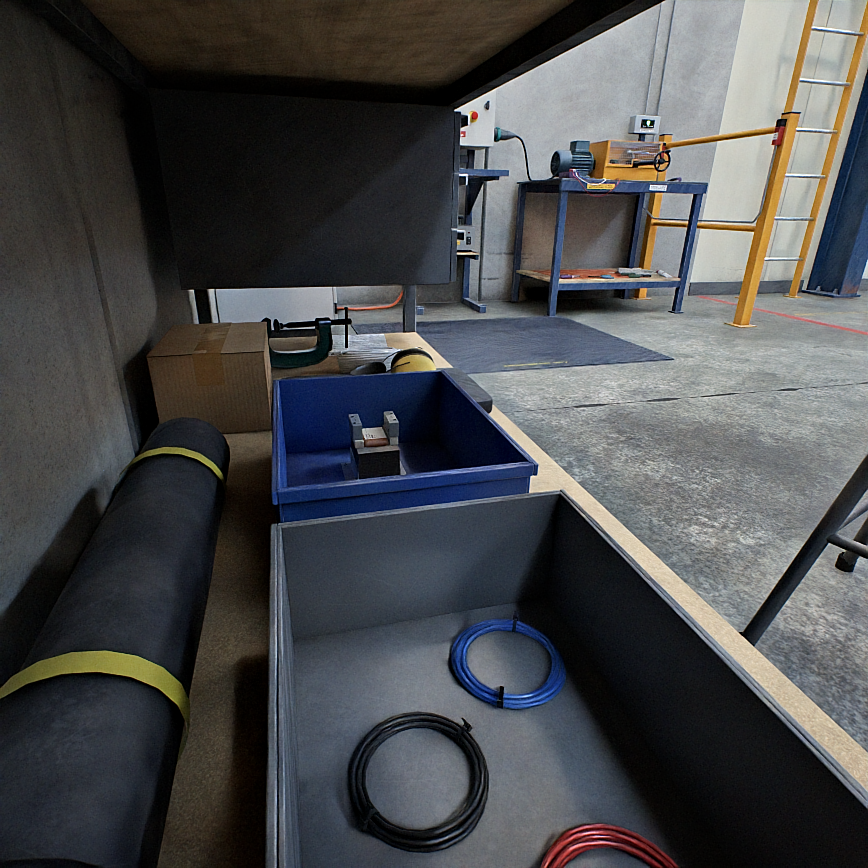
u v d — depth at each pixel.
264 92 1.342
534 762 0.433
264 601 0.610
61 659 0.363
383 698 0.487
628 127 3.577
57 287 0.720
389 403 0.971
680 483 1.316
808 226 4.005
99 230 0.909
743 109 3.728
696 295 4.186
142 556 0.480
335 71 1.117
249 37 0.896
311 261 1.304
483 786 0.404
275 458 0.631
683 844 0.379
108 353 0.900
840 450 1.512
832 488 1.304
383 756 0.436
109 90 1.039
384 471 0.840
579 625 0.547
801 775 0.306
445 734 0.455
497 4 0.732
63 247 0.752
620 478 1.336
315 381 0.922
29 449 0.606
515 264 3.664
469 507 0.541
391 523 0.525
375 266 1.346
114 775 0.313
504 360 2.320
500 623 0.563
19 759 0.304
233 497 0.824
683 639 0.394
